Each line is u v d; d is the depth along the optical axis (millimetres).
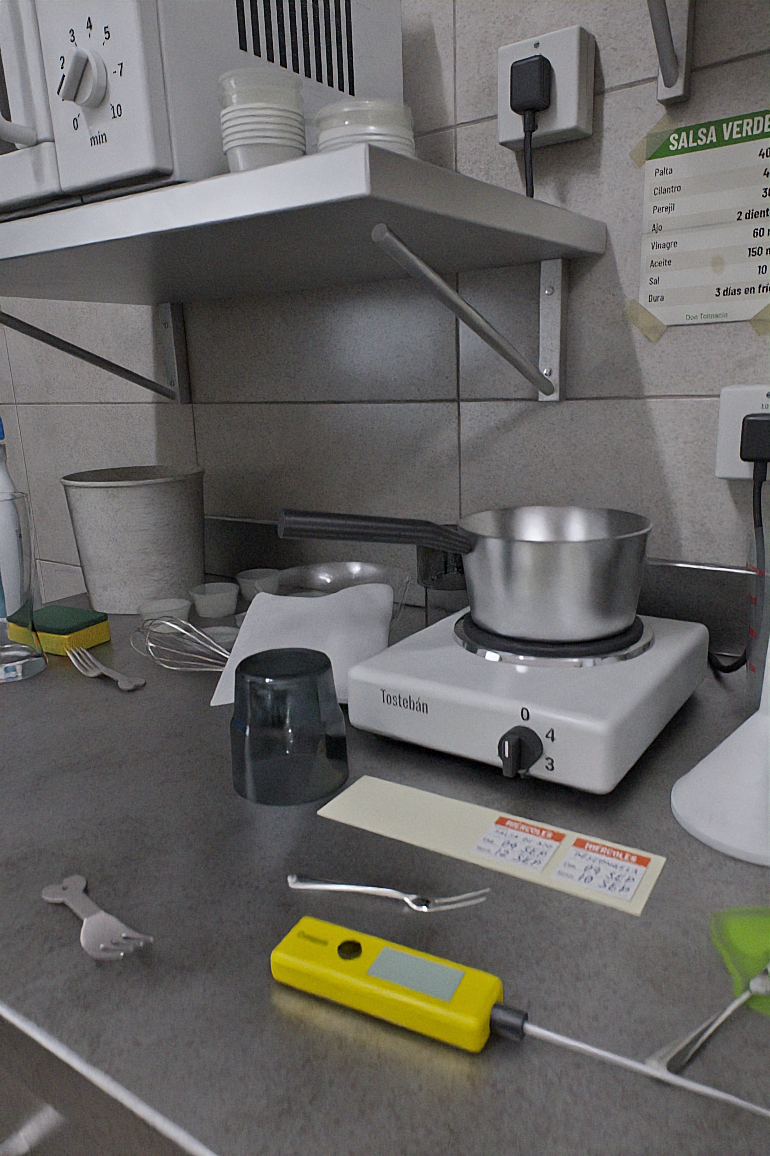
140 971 410
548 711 548
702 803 510
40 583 1531
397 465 1010
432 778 589
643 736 580
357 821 534
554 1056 351
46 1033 375
